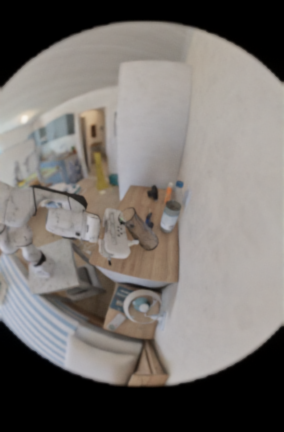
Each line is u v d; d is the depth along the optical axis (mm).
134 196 880
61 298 490
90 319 428
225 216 204
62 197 290
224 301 103
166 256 490
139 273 415
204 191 349
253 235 106
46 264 392
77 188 813
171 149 790
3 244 130
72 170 2421
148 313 448
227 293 109
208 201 308
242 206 148
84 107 1588
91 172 3300
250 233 114
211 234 253
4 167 804
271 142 58
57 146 2338
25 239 258
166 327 256
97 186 2485
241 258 118
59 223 228
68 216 249
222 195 229
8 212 101
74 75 465
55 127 1655
